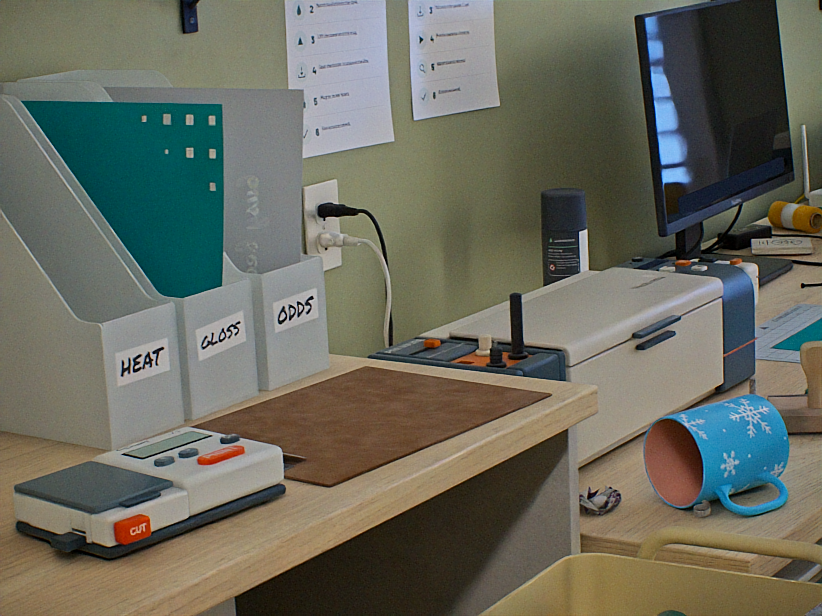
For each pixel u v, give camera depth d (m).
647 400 2.187
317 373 1.934
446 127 2.699
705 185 2.911
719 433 1.929
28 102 1.960
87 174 1.917
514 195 2.862
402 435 1.689
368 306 2.578
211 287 1.829
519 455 1.879
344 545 2.034
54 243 1.826
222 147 1.806
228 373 1.823
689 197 2.858
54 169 1.806
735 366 2.383
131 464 1.502
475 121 2.759
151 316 1.728
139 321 1.715
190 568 1.388
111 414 1.694
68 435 1.727
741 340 2.391
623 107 3.119
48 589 1.357
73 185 1.816
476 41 2.745
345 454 1.641
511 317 2.020
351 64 2.505
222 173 1.810
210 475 1.474
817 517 1.925
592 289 2.292
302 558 1.467
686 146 2.855
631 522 1.922
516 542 1.902
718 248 3.254
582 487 2.043
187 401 1.784
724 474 1.926
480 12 2.748
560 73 2.946
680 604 1.729
